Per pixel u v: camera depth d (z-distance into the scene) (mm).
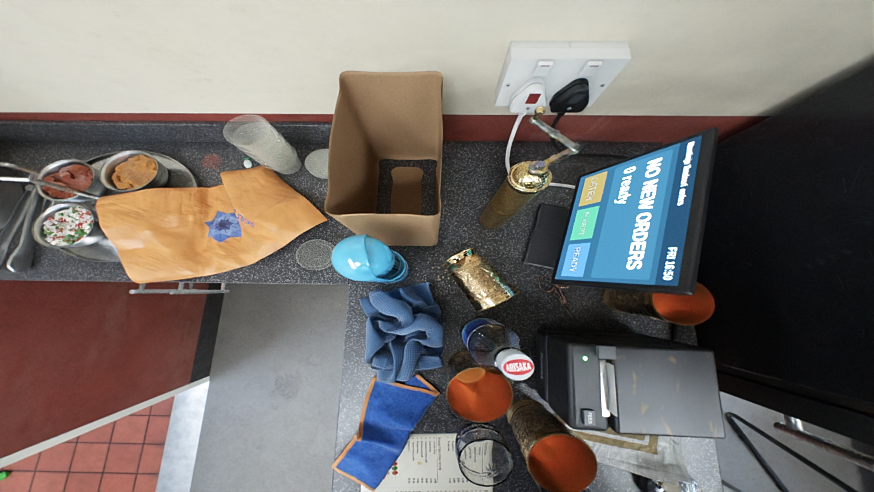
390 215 292
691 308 386
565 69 338
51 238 465
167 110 470
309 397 1291
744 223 461
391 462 422
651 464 412
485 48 340
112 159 494
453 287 486
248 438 1257
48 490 1221
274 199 480
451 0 284
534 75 343
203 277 495
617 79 388
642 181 338
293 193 499
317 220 472
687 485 385
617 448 426
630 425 326
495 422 440
